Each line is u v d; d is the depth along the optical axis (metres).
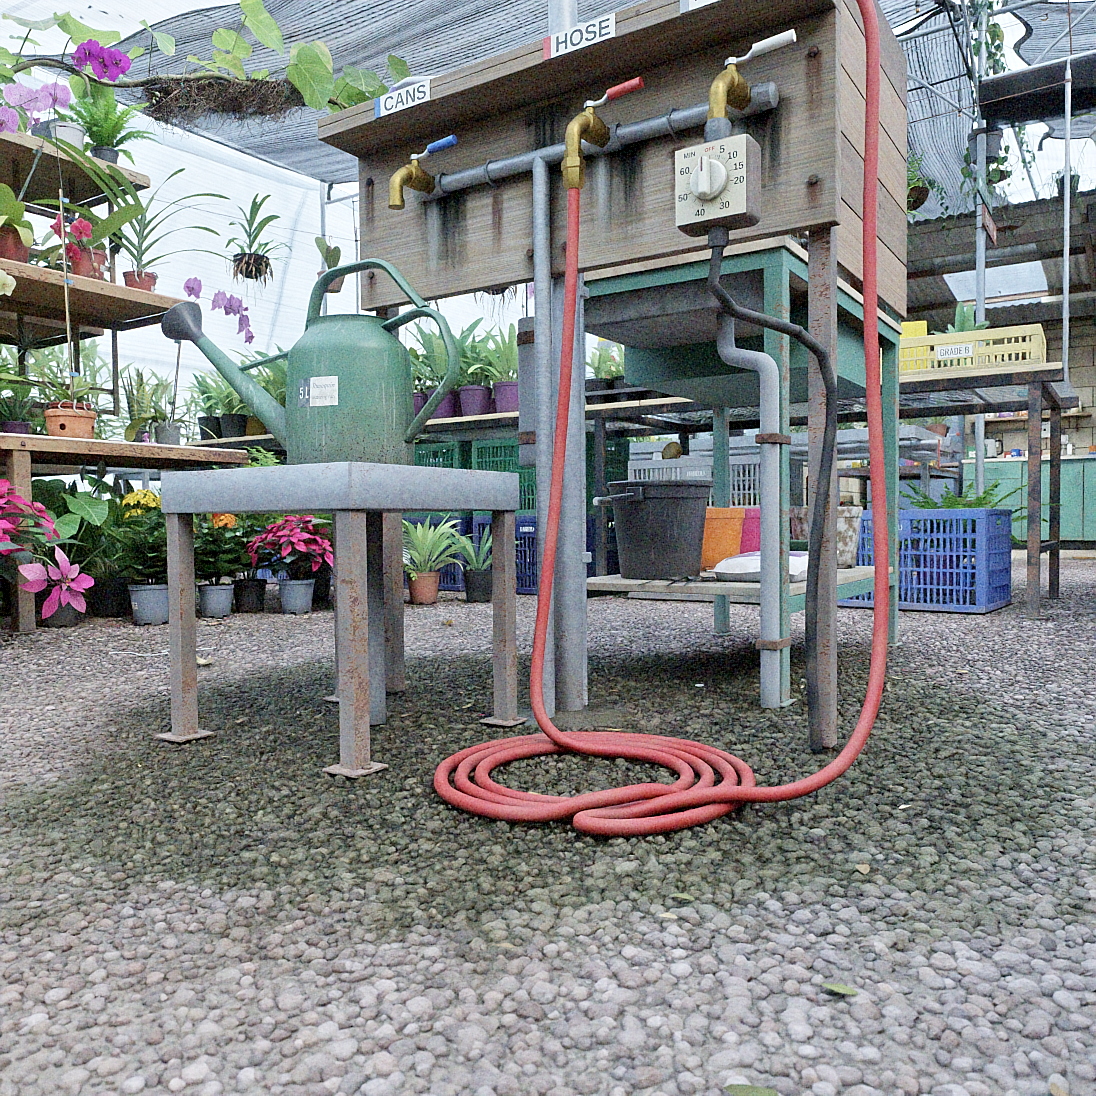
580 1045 0.560
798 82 1.234
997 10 5.283
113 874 0.849
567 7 1.471
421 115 1.511
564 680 1.510
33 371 5.653
